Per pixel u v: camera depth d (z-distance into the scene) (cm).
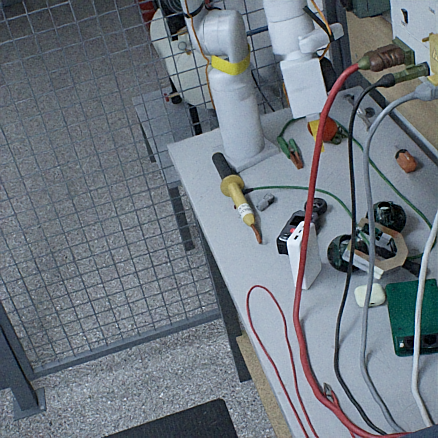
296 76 133.4
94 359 250.5
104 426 242.2
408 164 172.0
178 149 200.1
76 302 290.2
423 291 126.6
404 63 124.6
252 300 151.9
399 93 178.1
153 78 420.2
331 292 149.4
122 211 329.8
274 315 147.6
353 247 133.9
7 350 239.0
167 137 308.2
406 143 182.6
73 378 260.5
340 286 150.2
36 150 384.3
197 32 171.7
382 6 144.7
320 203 168.5
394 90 180.5
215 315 252.9
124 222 323.4
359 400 128.7
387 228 151.0
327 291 149.8
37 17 523.5
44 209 342.5
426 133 170.2
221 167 182.4
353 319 142.9
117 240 314.8
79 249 315.1
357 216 165.5
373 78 191.4
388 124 190.3
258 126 185.7
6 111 423.8
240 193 174.1
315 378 134.0
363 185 173.4
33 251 320.1
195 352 258.9
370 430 123.8
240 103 179.9
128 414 244.0
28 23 518.2
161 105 329.5
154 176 345.8
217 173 188.2
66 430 243.9
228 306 228.0
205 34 171.5
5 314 233.8
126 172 352.8
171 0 281.8
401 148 181.5
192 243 299.5
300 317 145.9
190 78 274.0
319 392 129.3
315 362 136.8
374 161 179.6
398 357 134.1
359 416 126.3
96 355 249.8
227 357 254.5
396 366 132.7
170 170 289.4
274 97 316.2
